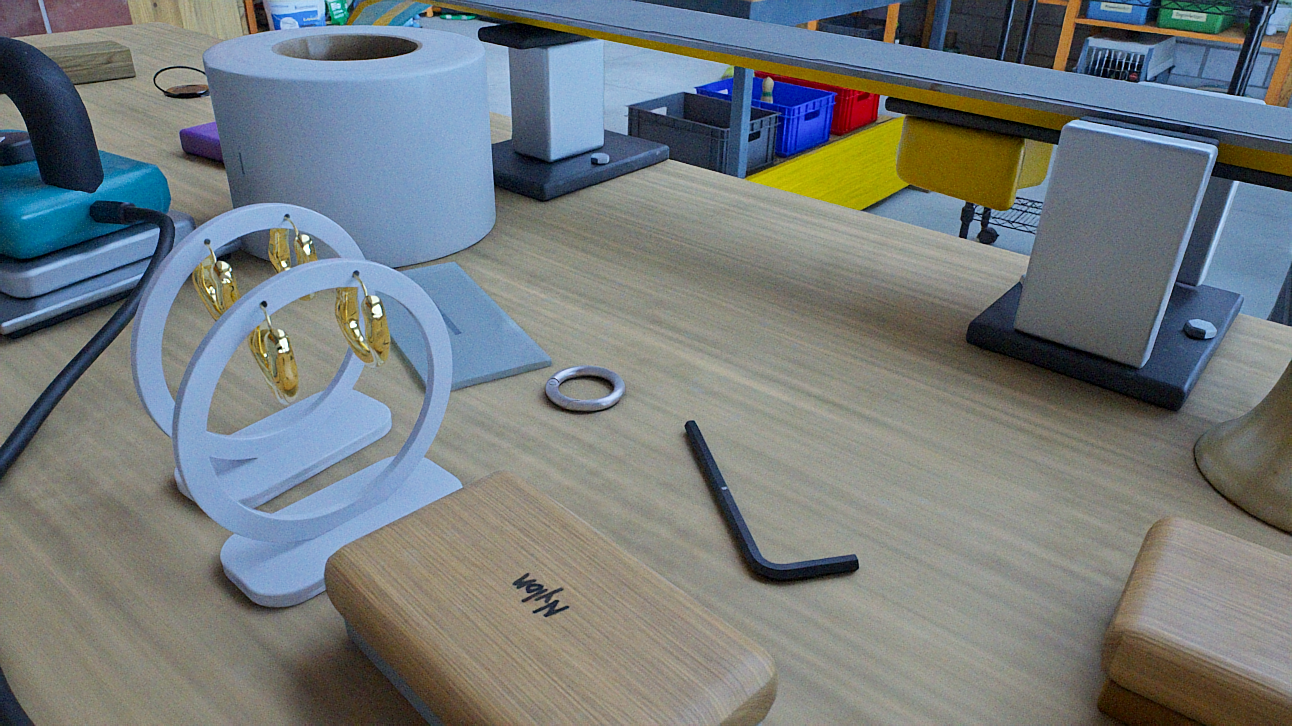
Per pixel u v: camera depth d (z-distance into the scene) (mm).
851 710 261
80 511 326
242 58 491
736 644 236
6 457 341
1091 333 422
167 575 300
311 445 356
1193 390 426
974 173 459
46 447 359
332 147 477
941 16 3306
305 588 289
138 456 356
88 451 357
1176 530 283
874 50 514
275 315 463
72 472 346
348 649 275
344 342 441
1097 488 357
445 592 249
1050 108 421
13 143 474
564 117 649
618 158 672
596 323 467
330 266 277
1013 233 3026
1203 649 240
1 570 299
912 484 356
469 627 238
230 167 504
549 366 427
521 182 625
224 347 260
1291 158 373
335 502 326
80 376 382
